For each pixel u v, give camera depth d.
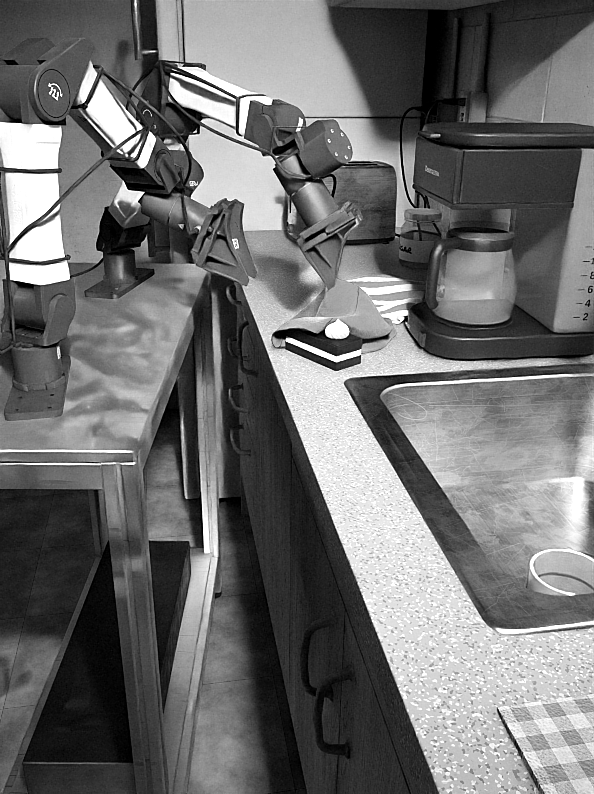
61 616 1.932
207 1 1.827
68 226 2.741
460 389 1.067
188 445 2.307
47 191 0.933
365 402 0.988
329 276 1.176
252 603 1.988
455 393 1.068
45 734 1.290
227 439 2.322
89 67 0.947
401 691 0.536
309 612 1.161
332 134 1.059
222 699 1.685
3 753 1.547
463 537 0.709
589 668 0.559
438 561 0.678
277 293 1.472
